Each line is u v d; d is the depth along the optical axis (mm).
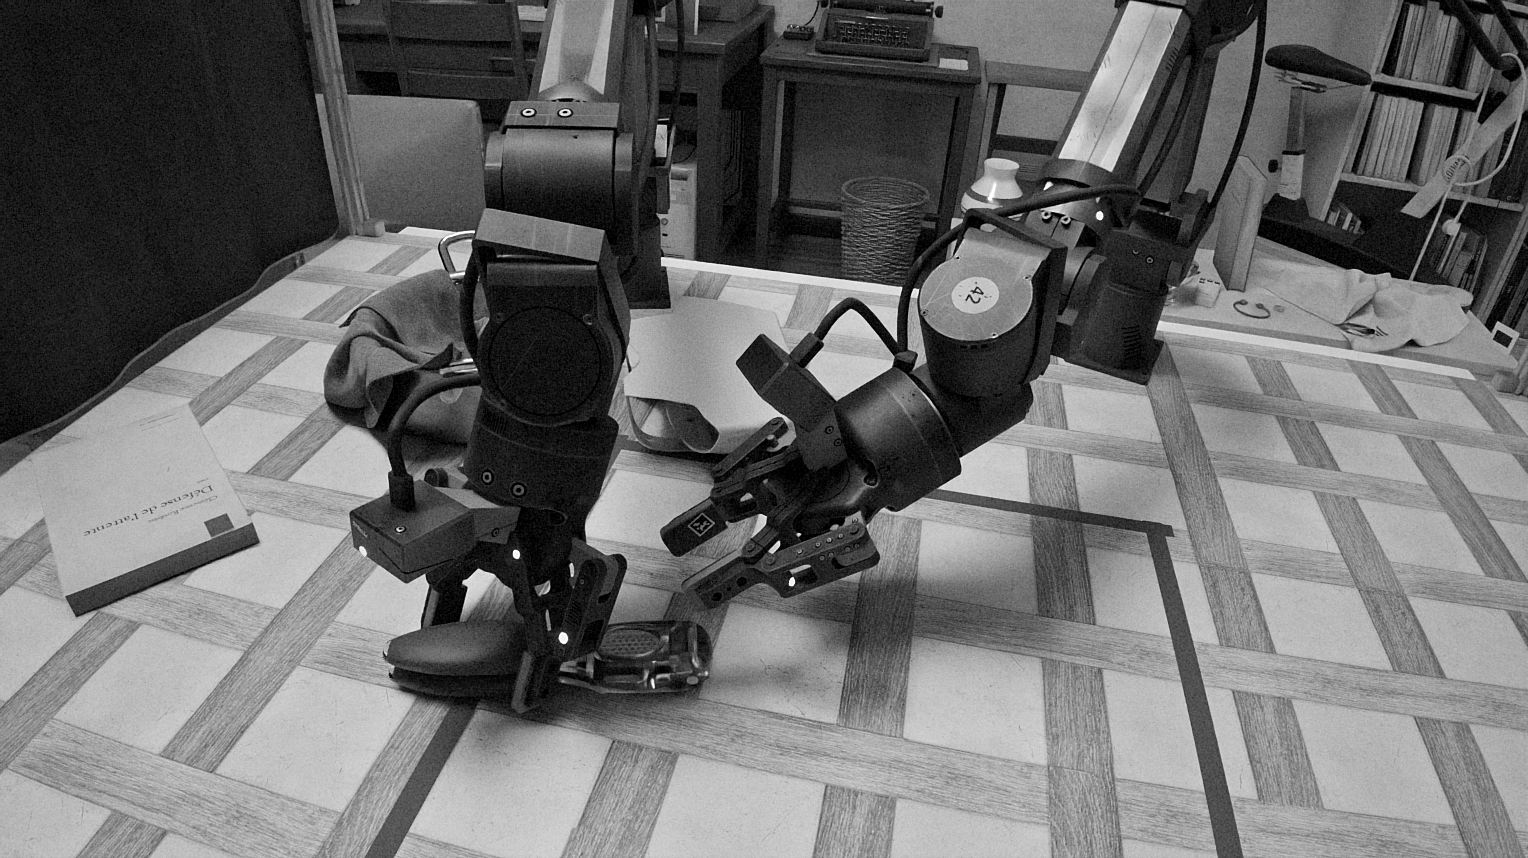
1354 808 457
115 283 758
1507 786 465
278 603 553
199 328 1246
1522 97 1804
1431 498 701
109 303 754
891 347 514
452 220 1775
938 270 459
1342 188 2645
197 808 429
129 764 446
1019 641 556
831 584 592
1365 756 486
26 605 534
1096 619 575
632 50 715
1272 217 2389
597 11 508
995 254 455
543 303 375
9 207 625
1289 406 816
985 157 2343
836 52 2382
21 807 416
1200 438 762
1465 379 884
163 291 819
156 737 462
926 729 498
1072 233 514
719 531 537
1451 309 1631
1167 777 474
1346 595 600
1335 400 830
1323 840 440
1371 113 2297
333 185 1679
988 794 464
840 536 458
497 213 375
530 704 478
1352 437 775
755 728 493
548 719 492
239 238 893
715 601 483
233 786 442
